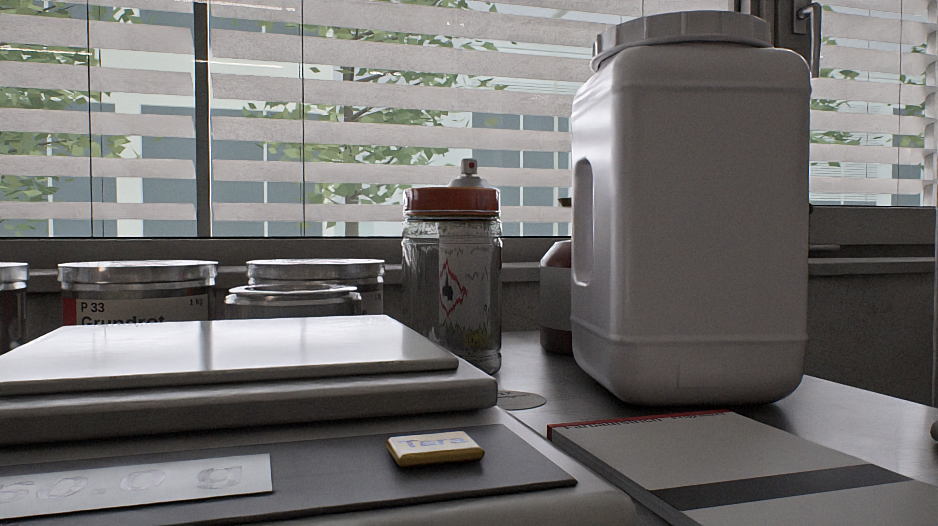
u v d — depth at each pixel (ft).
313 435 0.778
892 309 3.878
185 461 0.662
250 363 0.877
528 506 0.582
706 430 1.263
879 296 3.848
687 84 1.449
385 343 1.038
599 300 1.586
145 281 1.904
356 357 0.919
